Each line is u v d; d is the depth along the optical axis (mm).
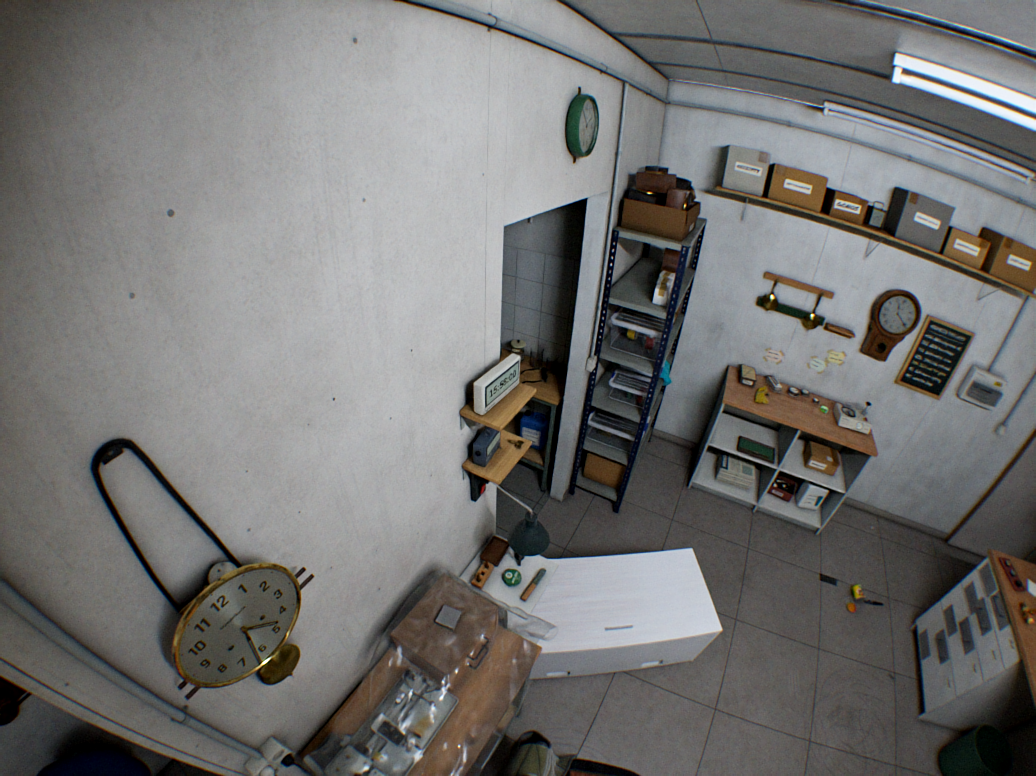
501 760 1588
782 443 2716
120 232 352
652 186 1856
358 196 656
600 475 2923
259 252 532
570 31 1044
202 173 415
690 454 3425
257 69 416
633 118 1812
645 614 1813
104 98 278
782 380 2792
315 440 749
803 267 2364
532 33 857
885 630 1962
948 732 1331
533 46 920
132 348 406
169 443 483
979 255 1516
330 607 923
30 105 218
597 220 1895
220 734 626
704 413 3269
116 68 274
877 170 1833
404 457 1039
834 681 1765
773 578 2403
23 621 304
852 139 1818
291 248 579
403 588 1240
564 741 1669
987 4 318
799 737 1547
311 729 966
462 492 1415
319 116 529
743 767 1476
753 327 2740
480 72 795
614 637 1721
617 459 2674
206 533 569
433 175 800
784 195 2016
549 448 2812
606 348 2410
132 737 452
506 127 956
